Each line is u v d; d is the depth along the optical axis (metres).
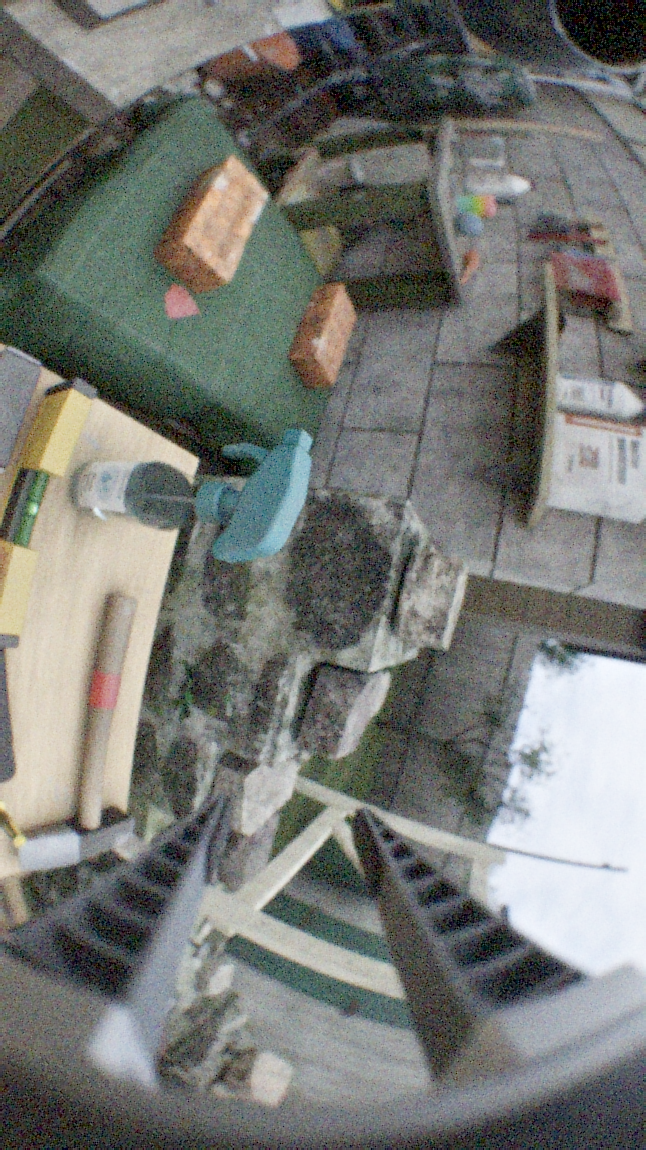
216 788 0.565
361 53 0.764
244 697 0.546
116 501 0.293
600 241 0.734
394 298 0.938
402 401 0.950
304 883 2.616
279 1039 1.059
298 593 0.528
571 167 0.814
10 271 0.290
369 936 2.064
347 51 0.681
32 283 0.290
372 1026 1.223
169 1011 0.637
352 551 0.509
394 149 1.037
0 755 0.268
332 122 1.167
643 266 0.705
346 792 3.839
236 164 0.383
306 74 0.829
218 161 0.402
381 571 0.488
